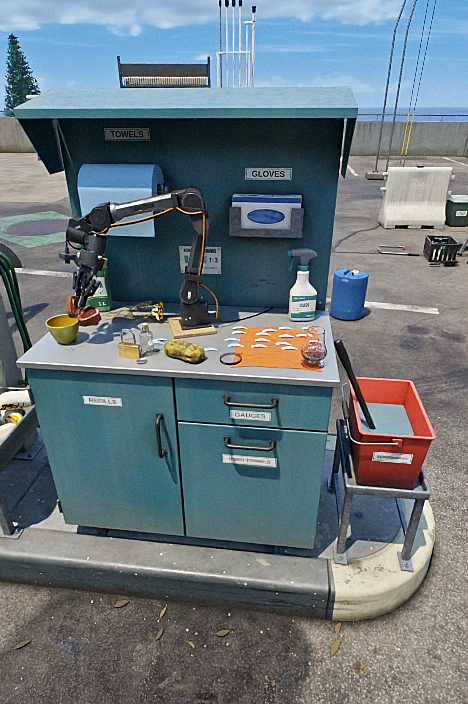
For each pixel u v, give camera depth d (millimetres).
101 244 1350
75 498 1591
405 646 1495
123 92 1362
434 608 1608
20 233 6404
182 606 1618
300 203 1410
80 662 1455
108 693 1378
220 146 1430
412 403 1578
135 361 1321
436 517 1964
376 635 1527
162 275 1661
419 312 3919
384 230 6515
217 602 1604
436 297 4225
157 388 1322
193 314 1467
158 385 1316
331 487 1909
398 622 1565
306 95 1261
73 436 1452
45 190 9745
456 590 1668
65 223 6948
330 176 1432
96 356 1349
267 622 1566
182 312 1475
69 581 1655
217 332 1490
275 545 1663
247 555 1631
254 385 1276
